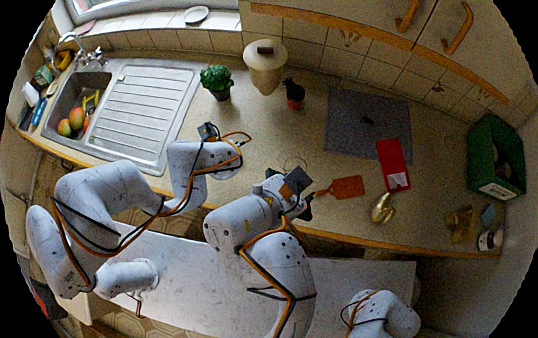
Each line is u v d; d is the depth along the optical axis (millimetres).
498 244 629
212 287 758
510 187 653
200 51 1009
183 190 496
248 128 901
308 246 1649
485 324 555
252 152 874
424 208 815
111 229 286
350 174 853
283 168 857
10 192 1172
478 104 793
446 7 257
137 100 947
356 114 918
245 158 867
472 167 818
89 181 305
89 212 270
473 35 274
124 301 721
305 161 866
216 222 376
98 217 276
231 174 518
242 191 833
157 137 895
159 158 863
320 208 818
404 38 367
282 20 769
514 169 758
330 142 882
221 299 746
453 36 306
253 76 752
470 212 734
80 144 881
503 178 760
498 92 352
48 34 795
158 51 1025
